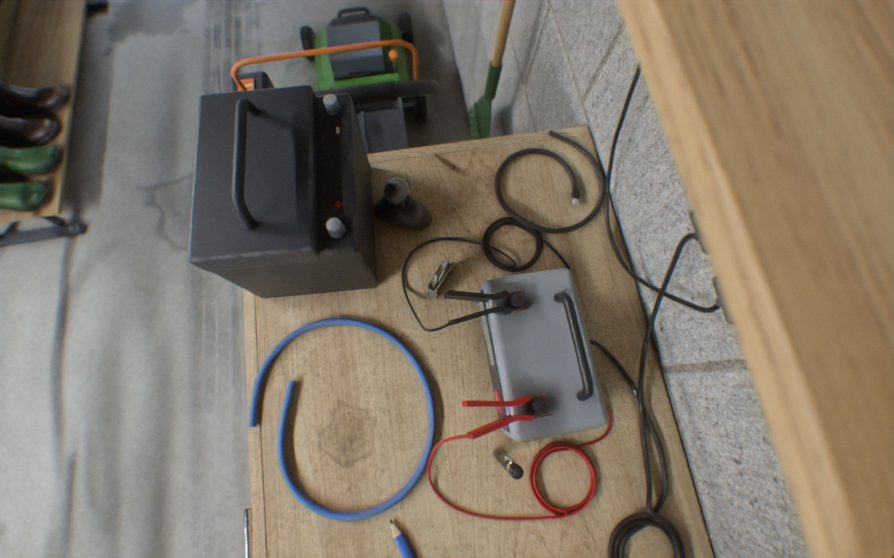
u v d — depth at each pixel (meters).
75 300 1.501
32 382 1.419
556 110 0.789
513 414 0.445
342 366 0.559
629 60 0.525
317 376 0.556
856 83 0.137
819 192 0.125
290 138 0.440
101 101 1.744
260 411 0.546
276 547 0.499
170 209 1.603
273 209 0.417
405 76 1.622
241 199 0.384
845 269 0.118
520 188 0.633
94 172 1.649
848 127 0.132
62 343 1.457
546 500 0.513
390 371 0.558
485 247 0.603
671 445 0.531
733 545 0.459
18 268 1.535
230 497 1.320
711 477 0.483
